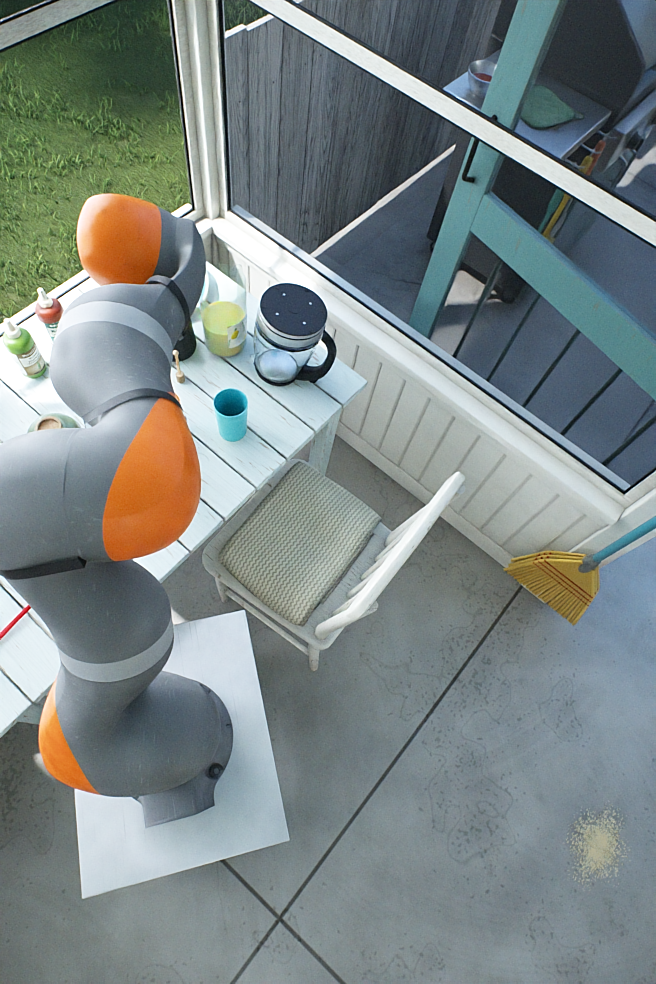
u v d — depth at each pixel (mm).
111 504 542
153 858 1083
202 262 796
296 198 2206
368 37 1923
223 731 1136
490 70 1740
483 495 1877
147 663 685
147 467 561
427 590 2021
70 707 712
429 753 1801
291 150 1994
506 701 1890
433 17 2133
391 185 2746
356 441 2176
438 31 2217
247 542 1491
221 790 1142
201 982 1512
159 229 765
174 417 614
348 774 1754
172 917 1563
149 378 628
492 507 1890
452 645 1949
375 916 1610
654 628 2044
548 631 2002
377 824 1705
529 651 1966
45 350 1402
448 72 2476
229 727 1171
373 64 1148
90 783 771
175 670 1227
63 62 3033
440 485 2008
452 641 1955
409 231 2749
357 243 2681
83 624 628
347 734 1801
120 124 2844
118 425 582
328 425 1574
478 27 2428
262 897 1602
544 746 1843
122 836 1093
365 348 1750
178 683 834
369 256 2654
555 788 1794
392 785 1753
